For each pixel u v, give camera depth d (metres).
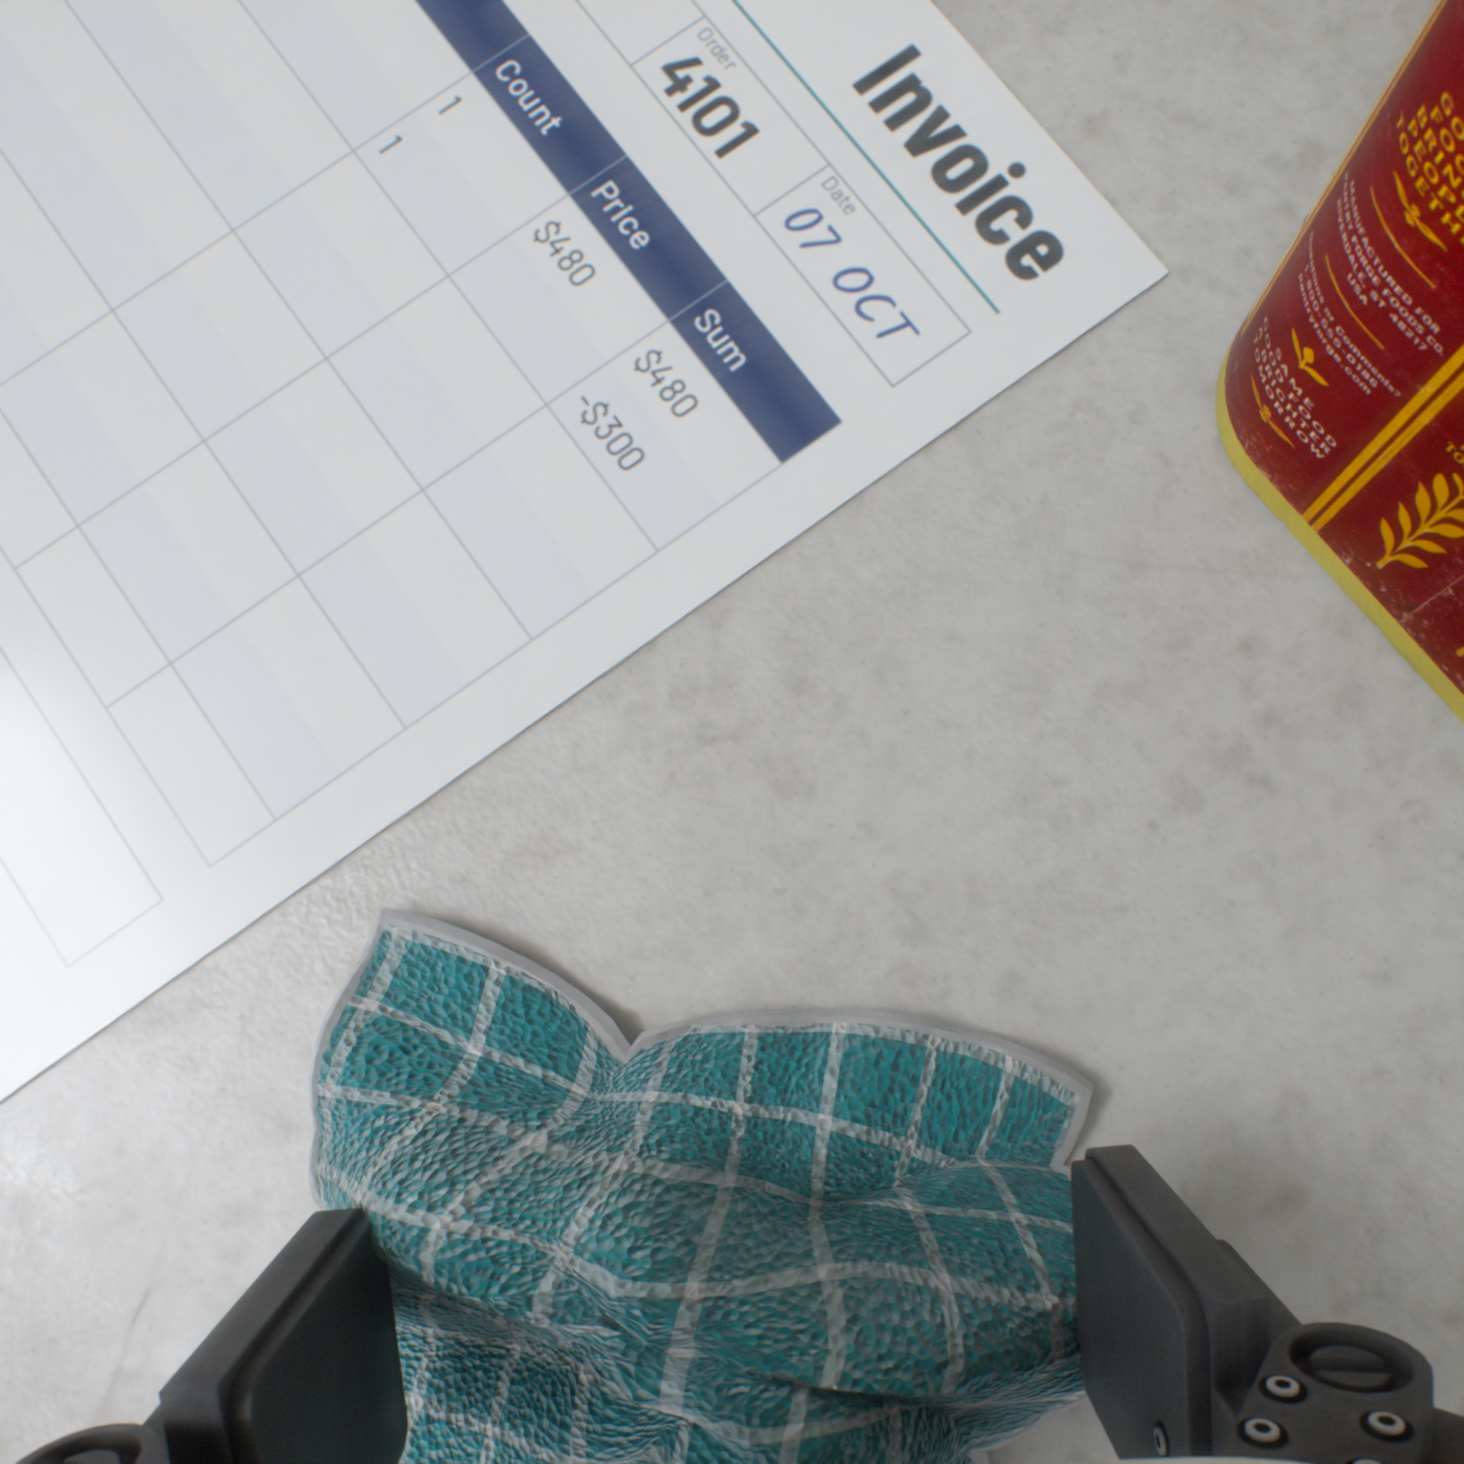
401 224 0.189
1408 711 0.173
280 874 0.174
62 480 0.184
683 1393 0.120
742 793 0.175
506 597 0.179
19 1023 0.172
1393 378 0.140
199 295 0.189
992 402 0.183
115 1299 0.166
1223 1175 0.164
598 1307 0.125
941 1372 0.125
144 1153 0.169
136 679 0.179
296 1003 0.172
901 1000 0.169
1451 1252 0.162
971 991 0.169
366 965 0.169
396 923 0.168
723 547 0.179
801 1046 0.164
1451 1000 0.167
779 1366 0.118
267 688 0.178
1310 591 0.177
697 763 0.175
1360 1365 0.098
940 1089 0.161
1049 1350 0.138
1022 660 0.176
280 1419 0.109
